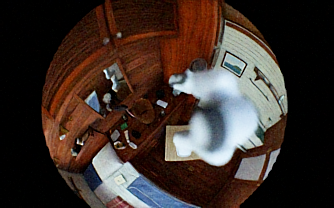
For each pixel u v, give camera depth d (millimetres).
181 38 470
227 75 113
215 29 221
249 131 72
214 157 136
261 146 394
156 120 833
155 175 752
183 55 617
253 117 74
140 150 732
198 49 467
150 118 742
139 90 904
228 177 758
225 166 964
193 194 623
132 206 281
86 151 508
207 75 159
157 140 1083
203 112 111
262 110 486
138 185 529
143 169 765
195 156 607
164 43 620
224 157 121
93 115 527
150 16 190
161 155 1334
